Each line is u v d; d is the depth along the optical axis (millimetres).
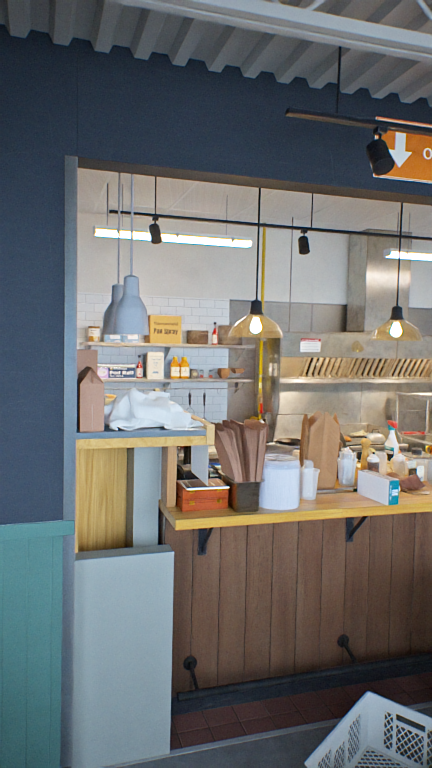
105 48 2212
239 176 2445
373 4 1958
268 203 4693
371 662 2999
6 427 2227
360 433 5885
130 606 2524
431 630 3299
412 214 4992
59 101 2205
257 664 2991
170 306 5485
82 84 2226
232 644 2942
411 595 3243
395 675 3256
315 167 2533
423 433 6235
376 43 1633
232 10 1486
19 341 2220
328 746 2369
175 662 2858
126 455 3028
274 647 3013
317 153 2531
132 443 2451
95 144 2255
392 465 3698
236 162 2426
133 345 5096
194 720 2851
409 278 5774
